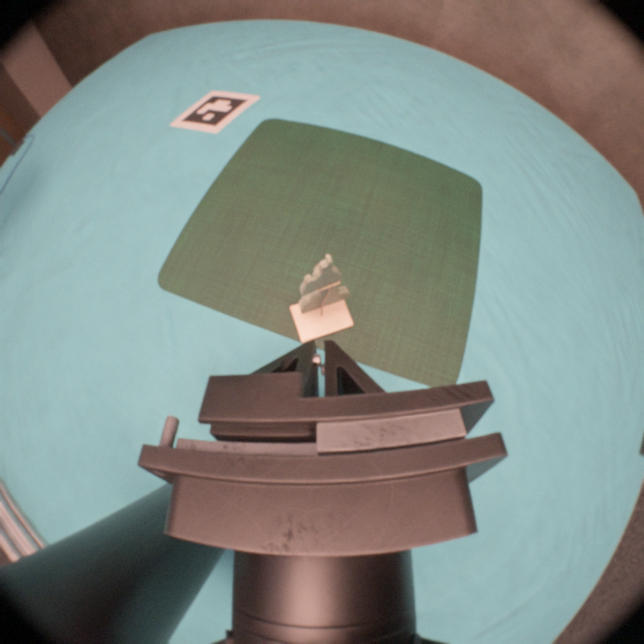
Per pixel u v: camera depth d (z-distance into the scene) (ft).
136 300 0.718
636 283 0.831
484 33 1.064
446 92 1.055
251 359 0.691
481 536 0.574
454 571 0.543
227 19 1.614
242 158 0.849
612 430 0.645
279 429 0.255
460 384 0.233
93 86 1.190
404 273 0.754
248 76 1.033
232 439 0.263
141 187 0.827
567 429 0.654
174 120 0.934
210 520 0.171
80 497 0.546
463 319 0.728
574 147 1.077
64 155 0.924
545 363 0.709
